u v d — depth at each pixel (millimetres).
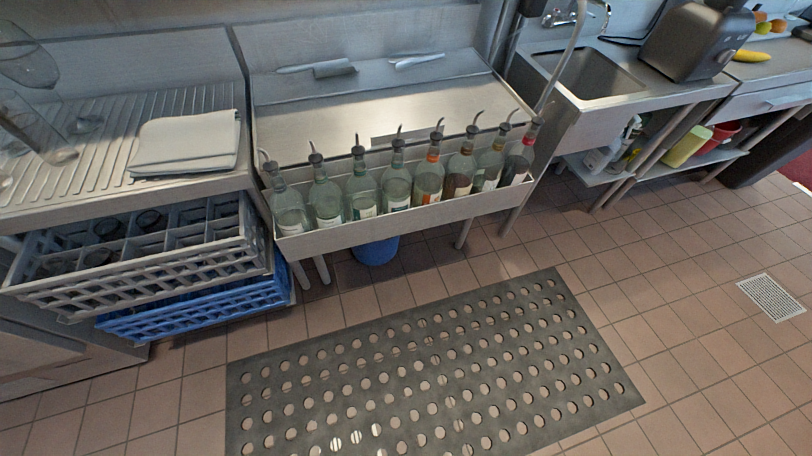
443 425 1048
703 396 1135
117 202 645
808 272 1464
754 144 1540
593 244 1519
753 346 1249
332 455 990
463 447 1022
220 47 833
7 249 704
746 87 1025
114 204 647
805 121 1430
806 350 1246
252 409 1057
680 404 1117
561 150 1048
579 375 1155
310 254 847
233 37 848
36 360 818
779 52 1134
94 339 910
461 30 998
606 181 1339
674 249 1517
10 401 1056
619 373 1163
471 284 1370
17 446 986
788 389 1158
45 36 732
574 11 1066
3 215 599
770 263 1487
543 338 1231
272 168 616
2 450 979
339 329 1236
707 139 1340
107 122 774
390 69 949
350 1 864
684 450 1036
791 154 1554
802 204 1724
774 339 1269
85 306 754
